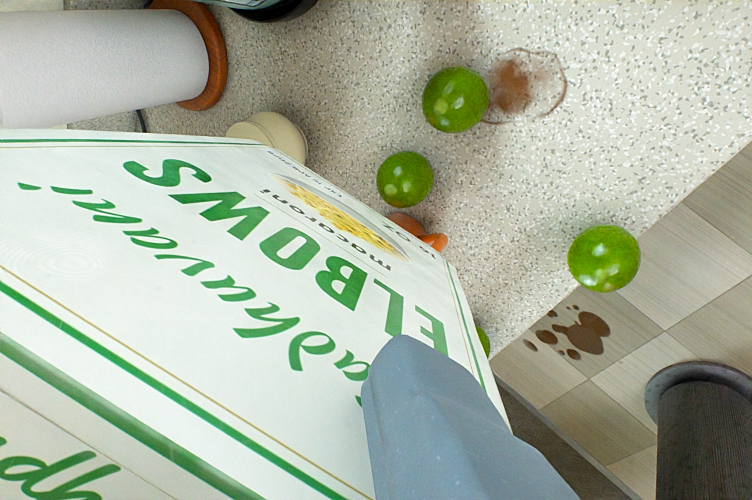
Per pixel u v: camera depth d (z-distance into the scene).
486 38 0.360
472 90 0.336
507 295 0.452
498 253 0.438
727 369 1.179
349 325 0.088
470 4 0.356
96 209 0.072
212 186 0.115
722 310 1.144
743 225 1.042
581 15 0.319
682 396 1.197
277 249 0.101
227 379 0.055
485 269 0.453
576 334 1.401
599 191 0.363
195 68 0.503
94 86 0.413
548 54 0.341
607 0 0.307
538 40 0.341
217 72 0.519
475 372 0.106
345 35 0.427
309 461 0.051
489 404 0.057
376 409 0.054
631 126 0.331
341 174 0.502
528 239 0.415
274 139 0.455
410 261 0.168
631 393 1.385
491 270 0.450
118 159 0.096
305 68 0.467
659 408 1.262
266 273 0.087
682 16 0.288
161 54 0.462
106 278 0.059
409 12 0.385
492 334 0.483
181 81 0.496
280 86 0.495
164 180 0.100
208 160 0.135
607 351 1.370
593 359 1.408
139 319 0.055
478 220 0.434
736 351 1.166
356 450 0.057
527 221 0.408
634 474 1.504
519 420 1.681
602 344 1.370
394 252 0.165
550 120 0.361
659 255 1.174
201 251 0.080
